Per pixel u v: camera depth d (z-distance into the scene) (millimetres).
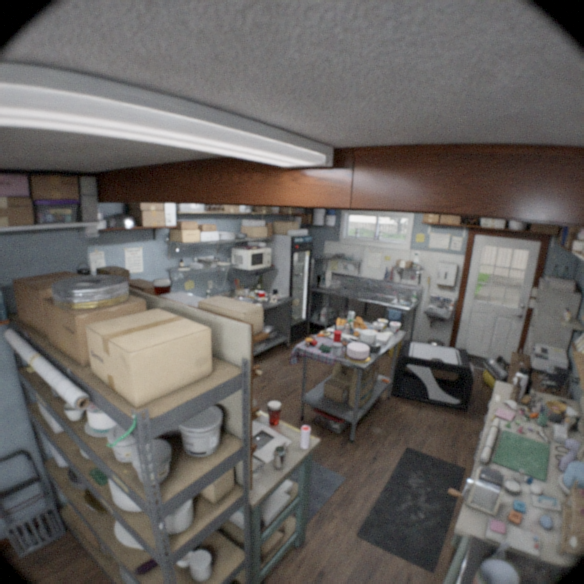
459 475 2881
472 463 3034
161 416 992
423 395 4184
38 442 2019
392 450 3224
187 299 1609
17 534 1827
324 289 5952
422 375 4004
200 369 1189
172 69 418
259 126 710
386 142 853
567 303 3422
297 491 2101
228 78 454
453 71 381
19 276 1806
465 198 822
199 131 602
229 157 1221
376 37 318
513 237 4394
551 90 385
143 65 400
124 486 1135
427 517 2444
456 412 3880
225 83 474
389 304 5077
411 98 499
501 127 602
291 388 4300
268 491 1626
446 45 317
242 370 1262
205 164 1321
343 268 6043
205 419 1296
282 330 5629
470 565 1198
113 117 475
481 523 1445
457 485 2762
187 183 1414
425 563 2066
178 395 1096
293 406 3910
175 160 1364
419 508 2533
